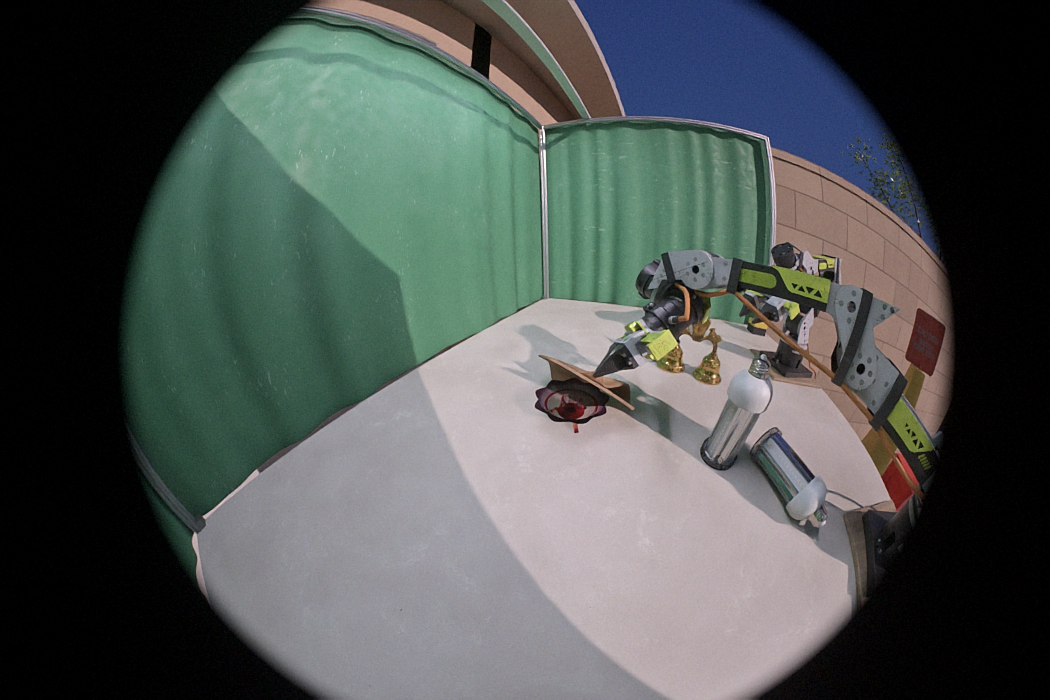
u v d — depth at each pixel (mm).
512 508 221
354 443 289
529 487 248
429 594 118
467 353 597
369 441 299
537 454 297
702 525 167
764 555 99
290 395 254
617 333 701
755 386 183
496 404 401
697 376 439
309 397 295
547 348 612
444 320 613
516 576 148
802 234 537
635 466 265
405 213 414
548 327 762
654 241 866
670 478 237
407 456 282
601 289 1049
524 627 98
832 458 149
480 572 149
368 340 408
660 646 60
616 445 303
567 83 446
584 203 913
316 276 276
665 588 115
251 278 165
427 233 492
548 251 1077
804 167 362
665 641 63
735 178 568
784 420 272
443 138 423
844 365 92
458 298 640
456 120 429
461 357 576
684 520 180
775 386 372
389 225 390
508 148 659
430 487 240
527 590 134
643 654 57
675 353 467
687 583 112
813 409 267
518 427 348
